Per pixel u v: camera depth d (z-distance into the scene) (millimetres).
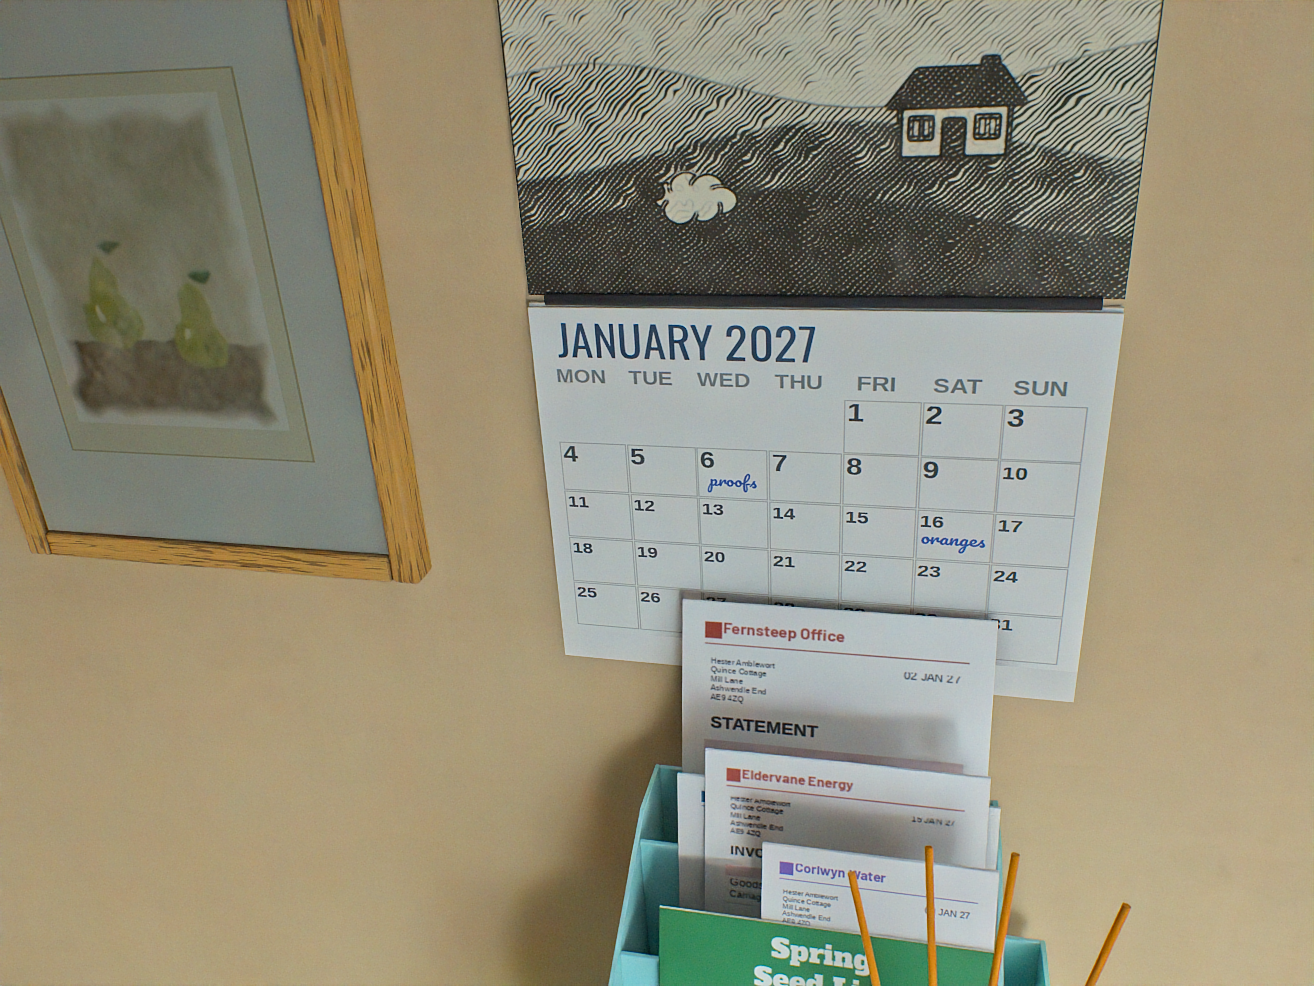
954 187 500
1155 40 456
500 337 594
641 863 611
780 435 570
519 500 636
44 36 564
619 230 548
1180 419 523
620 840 732
